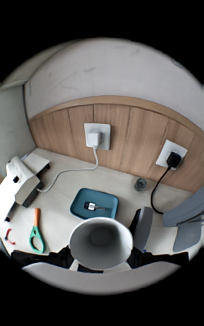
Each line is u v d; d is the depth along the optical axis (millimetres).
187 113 66
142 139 178
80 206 185
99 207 183
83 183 246
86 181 252
